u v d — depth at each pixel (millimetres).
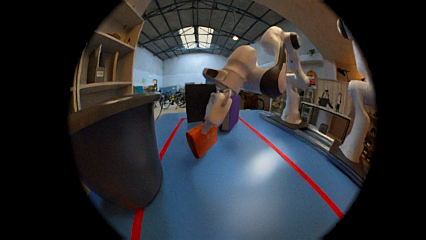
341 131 956
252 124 639
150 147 132
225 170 254
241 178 221
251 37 4668
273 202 130
